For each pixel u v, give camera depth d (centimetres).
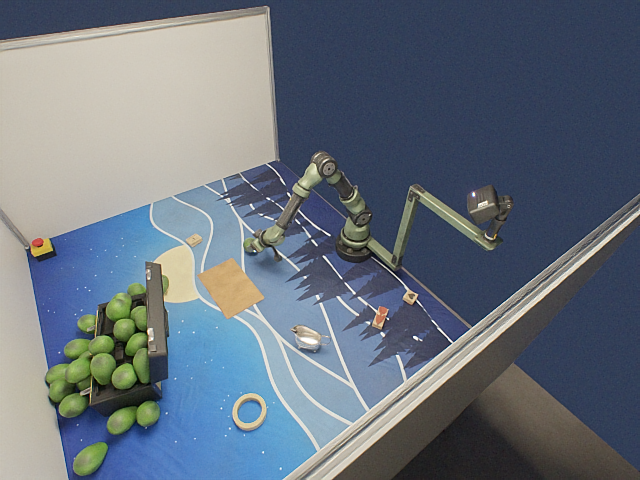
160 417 106.4
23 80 121.3
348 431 33.9
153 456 99.2
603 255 65.5
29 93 124.3
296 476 31.2
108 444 101.0
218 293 139.1
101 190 159.1
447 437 169.0
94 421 105.2
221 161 187.0
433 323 132.1
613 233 54.9
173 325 128.7
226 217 171.3
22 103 124.8
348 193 129.9
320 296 139.5
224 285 141.9
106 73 134.1
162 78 146.5
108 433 103.0
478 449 165.7
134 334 106.5
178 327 128.2
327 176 118.9
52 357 119.0
